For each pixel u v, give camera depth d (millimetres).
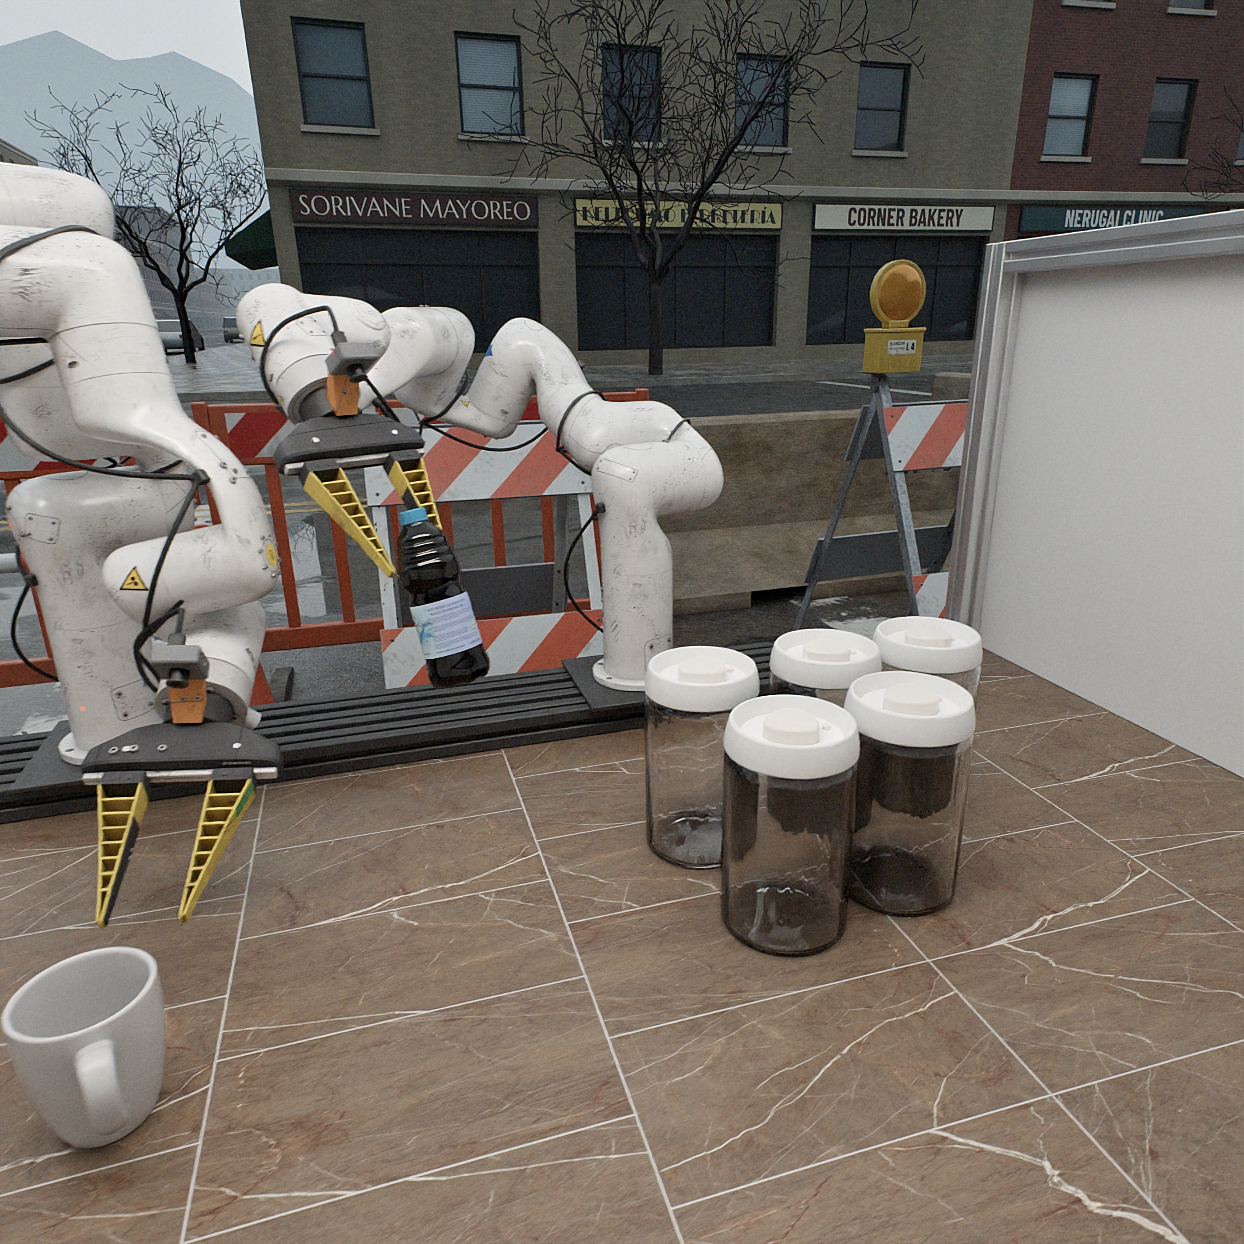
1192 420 1035
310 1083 630
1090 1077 628
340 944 769
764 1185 552
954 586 1423
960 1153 572
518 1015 687
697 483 1127
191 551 773
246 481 794
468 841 916
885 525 4226
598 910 806
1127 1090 618
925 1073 631
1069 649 1253
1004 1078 627
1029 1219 532
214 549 772
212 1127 599
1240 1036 663
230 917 807
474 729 1093
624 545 1116
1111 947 754
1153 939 763
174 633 742
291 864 883
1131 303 1098
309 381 843
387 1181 559
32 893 848
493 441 2410
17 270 702
